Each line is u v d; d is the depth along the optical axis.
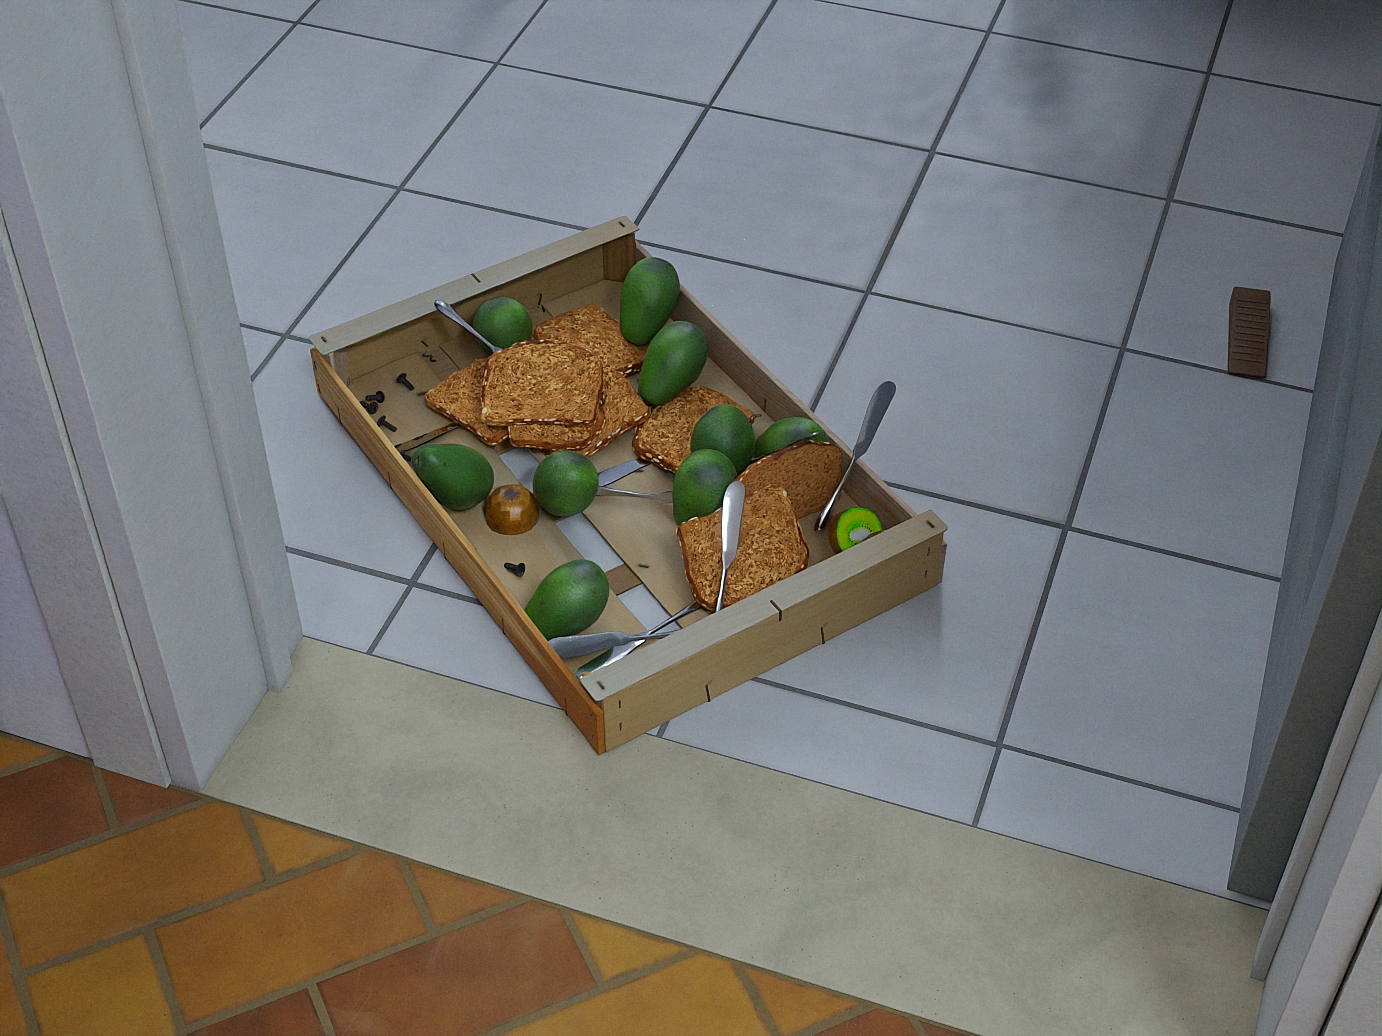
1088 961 1.677
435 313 2.202
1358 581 1.432
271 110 2.574
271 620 1.825
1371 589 1.433
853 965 1.674
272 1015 1.639
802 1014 1.641
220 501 1.698
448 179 2.468
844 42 2.692
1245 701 1.877
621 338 2.220
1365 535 1.401
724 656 1.841
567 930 1.698
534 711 1.867
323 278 2.327
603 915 1.708
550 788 1.804
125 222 1.450
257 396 2.181
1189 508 2.060
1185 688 1.889
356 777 1.812
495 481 2.078
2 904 1.716
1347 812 1.380
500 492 2.019
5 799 1.794
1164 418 2.158
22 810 1.785
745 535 1.948
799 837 1.766
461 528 2.028
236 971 1.668
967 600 1.968
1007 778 1.813
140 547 1.586
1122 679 1.897
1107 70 2.644
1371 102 2.595
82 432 1.492
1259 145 2.523
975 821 1.781
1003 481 2.088
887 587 1.927
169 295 1.534
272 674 1.864
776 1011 1.643
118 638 1.659
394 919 1.705
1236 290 2.267
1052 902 1.718
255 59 2.659
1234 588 1.980
